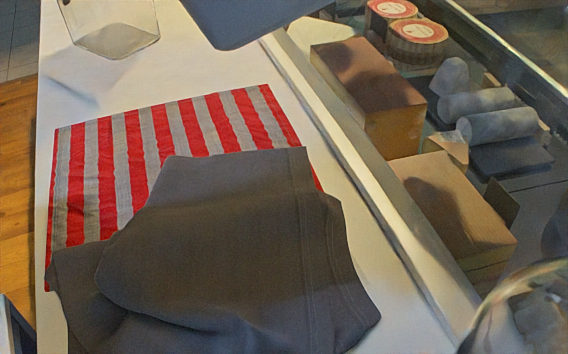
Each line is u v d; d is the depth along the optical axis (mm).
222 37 179
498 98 788
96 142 511
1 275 1616
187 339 358
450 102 777
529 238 682
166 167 459
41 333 381
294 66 559
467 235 593
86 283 399
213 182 457
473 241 587
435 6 990
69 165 492
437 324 371
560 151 790
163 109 538
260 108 530
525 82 913
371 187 437
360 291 387
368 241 418
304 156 476
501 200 663
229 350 357
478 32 1034
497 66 866
